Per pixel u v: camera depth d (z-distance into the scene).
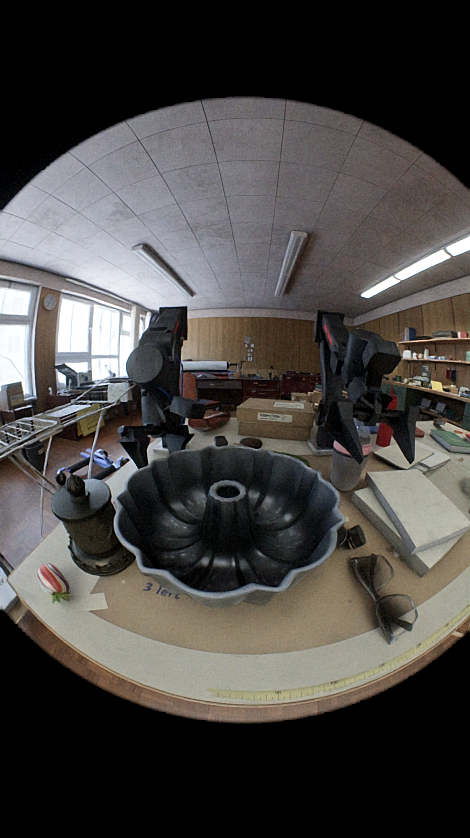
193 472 0.315
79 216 0.752
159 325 0.379
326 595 0.138
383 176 0.405
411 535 0.157
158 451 0.492
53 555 0.123
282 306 5.194
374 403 0.236
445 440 0.473
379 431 0.554
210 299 4.678
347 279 2.816
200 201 1.155
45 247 0.876
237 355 5.890
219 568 0.179
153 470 0.253
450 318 1.686
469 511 0.166
